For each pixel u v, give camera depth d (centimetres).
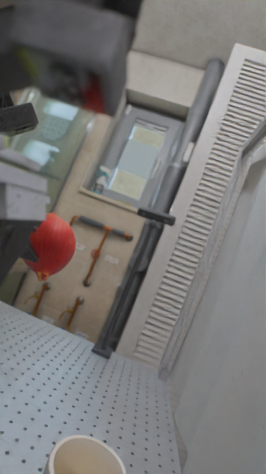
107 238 155.4
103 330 139.1
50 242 28.6
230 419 35.3
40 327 76.2
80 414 44.8
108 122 164.7
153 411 54.6
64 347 69.4
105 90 10.3
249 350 37.3
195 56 155.6
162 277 105.8
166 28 143.9
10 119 25.4
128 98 177.8
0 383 44.4
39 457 32.9
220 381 40.1
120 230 150.7
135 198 173.2
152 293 105.3
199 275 77.8
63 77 9.9
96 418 45.4
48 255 28.6
